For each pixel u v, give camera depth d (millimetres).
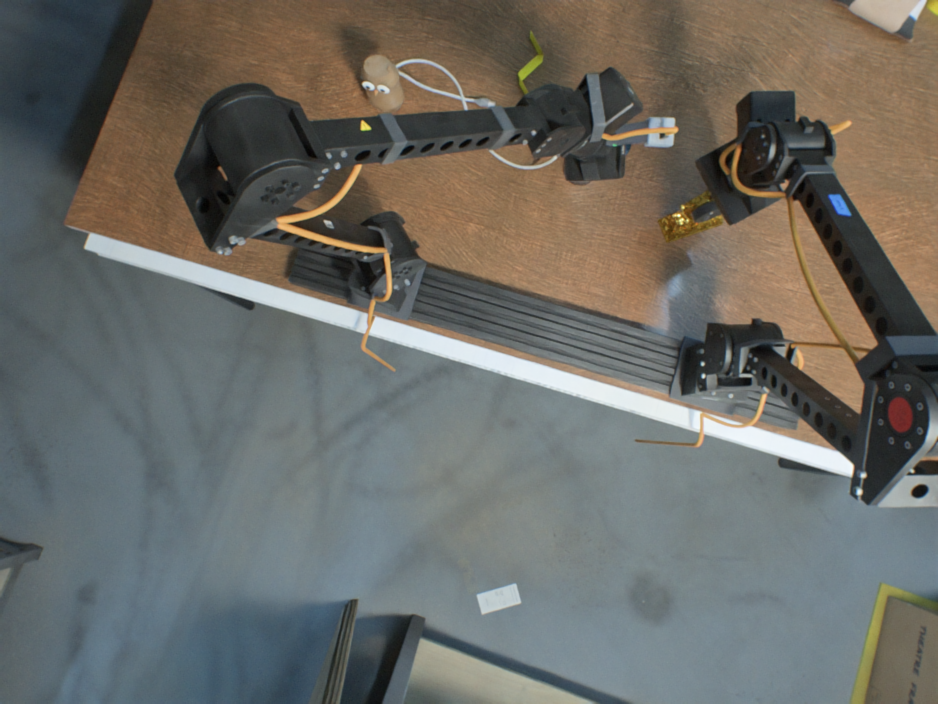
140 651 1795
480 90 1155
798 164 717
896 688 1677
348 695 1782
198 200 568
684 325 1096
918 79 1162
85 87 2034
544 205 1125
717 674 1794
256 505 1854
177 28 1169
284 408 1894
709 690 1788
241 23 1171
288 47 1165
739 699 1785
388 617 1812
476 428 1888
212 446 1877
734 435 1072
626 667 1796
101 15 2070
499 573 1830
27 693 1778
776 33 1173
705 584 1828
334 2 1178
